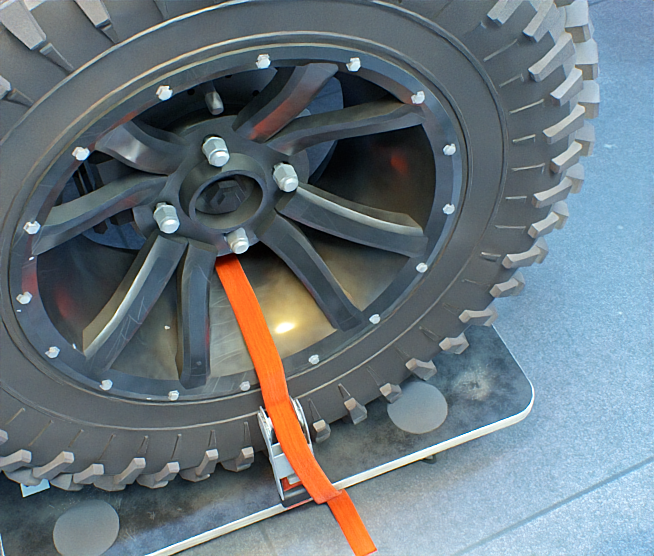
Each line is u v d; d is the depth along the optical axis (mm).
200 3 609
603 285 1310
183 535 996
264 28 647
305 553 1078
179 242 852
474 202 859
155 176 789
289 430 932
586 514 1096
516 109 783
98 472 894
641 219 1387
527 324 1272
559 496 1111
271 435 963
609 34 1671
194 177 811
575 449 1150
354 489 1126
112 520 1008
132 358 870
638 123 1520
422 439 1058
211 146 786
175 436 927
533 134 808
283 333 938
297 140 803
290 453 937
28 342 775
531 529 1087
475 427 1065
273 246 892
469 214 868
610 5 1726
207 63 648
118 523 1006
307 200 866
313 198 867
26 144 640
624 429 1165
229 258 976
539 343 1252
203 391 902
